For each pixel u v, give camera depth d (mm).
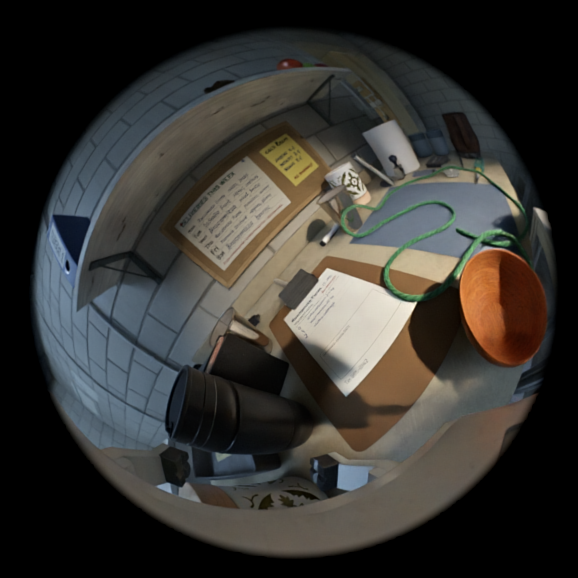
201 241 372
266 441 92
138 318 355
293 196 428
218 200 350
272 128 307
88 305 213
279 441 100
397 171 325
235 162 323
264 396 131
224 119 186
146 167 133
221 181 332
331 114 341
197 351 471
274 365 222
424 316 137
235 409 92
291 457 126
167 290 384
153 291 362
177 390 98
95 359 245
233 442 74
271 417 110
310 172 414
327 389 171
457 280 121
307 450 125
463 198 139
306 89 191
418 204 227
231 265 432
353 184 363
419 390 97
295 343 264
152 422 480
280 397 151
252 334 271
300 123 335
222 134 247
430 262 165
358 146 441
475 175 106
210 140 236
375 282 222
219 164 308
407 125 709
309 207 477
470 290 87
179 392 91
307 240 496
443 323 114
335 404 150
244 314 498
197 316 454
